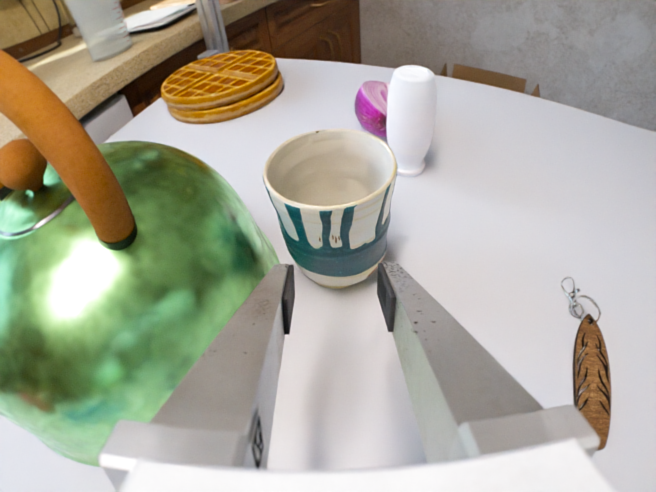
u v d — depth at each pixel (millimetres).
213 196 213
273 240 308
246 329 102
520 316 244
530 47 1185
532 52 1196
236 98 437
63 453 186
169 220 181
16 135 381
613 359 211
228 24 735
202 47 691
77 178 123
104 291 152
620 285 249
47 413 144
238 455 54
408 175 347
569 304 241
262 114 453
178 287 172
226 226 208
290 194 250
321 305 264
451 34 1299
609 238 282
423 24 1317
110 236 150
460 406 69
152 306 162
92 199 132
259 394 78
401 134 309
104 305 150
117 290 155
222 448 55
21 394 139
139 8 895
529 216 306
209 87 443
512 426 57
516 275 267
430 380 83
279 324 118
